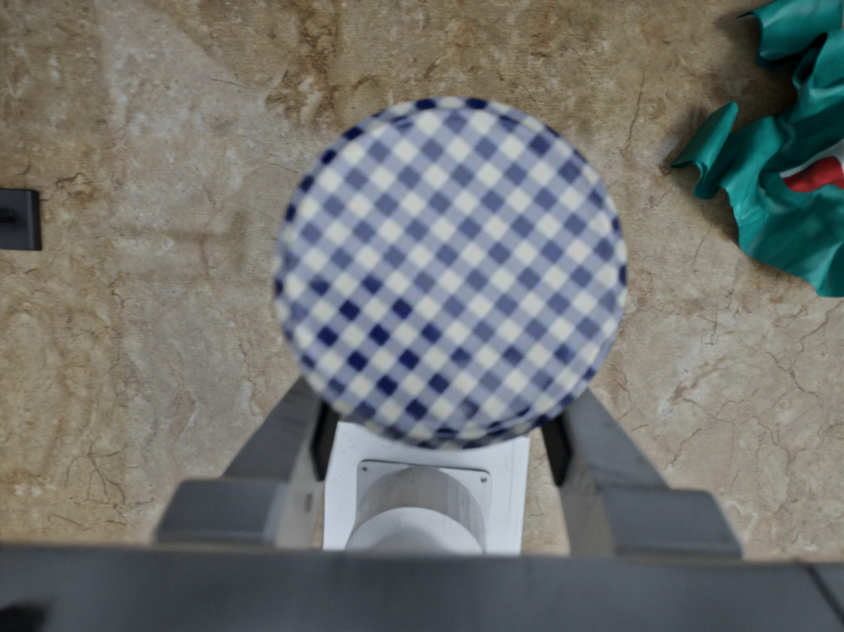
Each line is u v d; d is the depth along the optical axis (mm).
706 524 69
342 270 80
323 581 52
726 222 391
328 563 54
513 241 80
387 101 404
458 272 80
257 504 72
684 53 378
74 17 419
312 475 95
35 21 423
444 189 79
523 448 415
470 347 81
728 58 376
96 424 467
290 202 81
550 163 79
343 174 79
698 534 68
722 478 417
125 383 459
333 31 401
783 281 392
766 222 385
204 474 463
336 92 407
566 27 384
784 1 340
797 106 332
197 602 50
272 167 420
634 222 397
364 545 359
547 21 385
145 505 473
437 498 370
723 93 379
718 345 404
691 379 409
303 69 407
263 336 440
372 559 54
